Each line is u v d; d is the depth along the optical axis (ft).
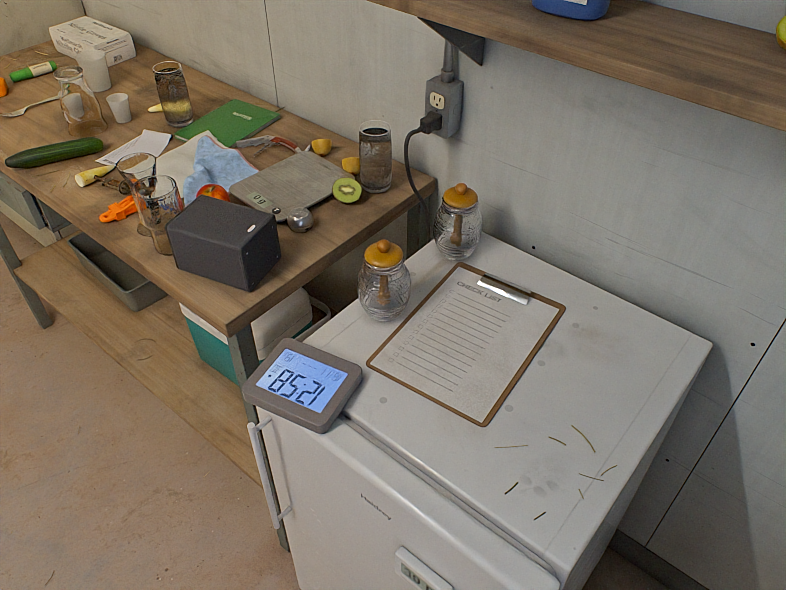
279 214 4.070
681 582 5.190
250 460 5.149
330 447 3.112
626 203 3.649
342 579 4.202
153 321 6.267
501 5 2.933
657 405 3.283
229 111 5.097
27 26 6.185
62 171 4.510
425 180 4.478
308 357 3.390
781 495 4.054
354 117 4.757
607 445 3.105
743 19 2.782
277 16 4.711
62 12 6.374
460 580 2.926
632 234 3.734
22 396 6.721
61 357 7.118
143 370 5.816
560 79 3.501
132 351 5.980
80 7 6.486
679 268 3.652
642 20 2.817
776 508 4.138
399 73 4.236
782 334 3.458
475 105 3.971
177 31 5.663
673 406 3.288
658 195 3.493
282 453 3.609
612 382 3.390
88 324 6.228
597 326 3.689
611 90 3.346
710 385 3.953
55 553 5.508
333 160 4.655
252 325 5.023
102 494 5.915
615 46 2.605
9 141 4.799
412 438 3.122
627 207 3.659
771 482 4.050
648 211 3.585
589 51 2.566
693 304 3.720
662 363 3.490
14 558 5.473
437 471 2.992
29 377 6.907
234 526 5.703
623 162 3.523
